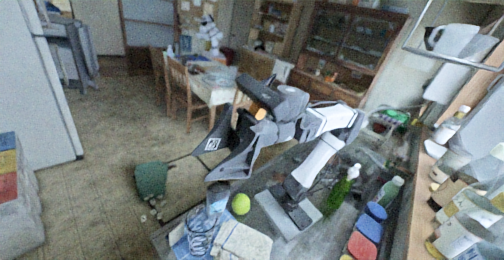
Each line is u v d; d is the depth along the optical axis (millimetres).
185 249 536
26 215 955
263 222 660
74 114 2121
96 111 2256
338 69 2963
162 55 2060
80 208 1297
